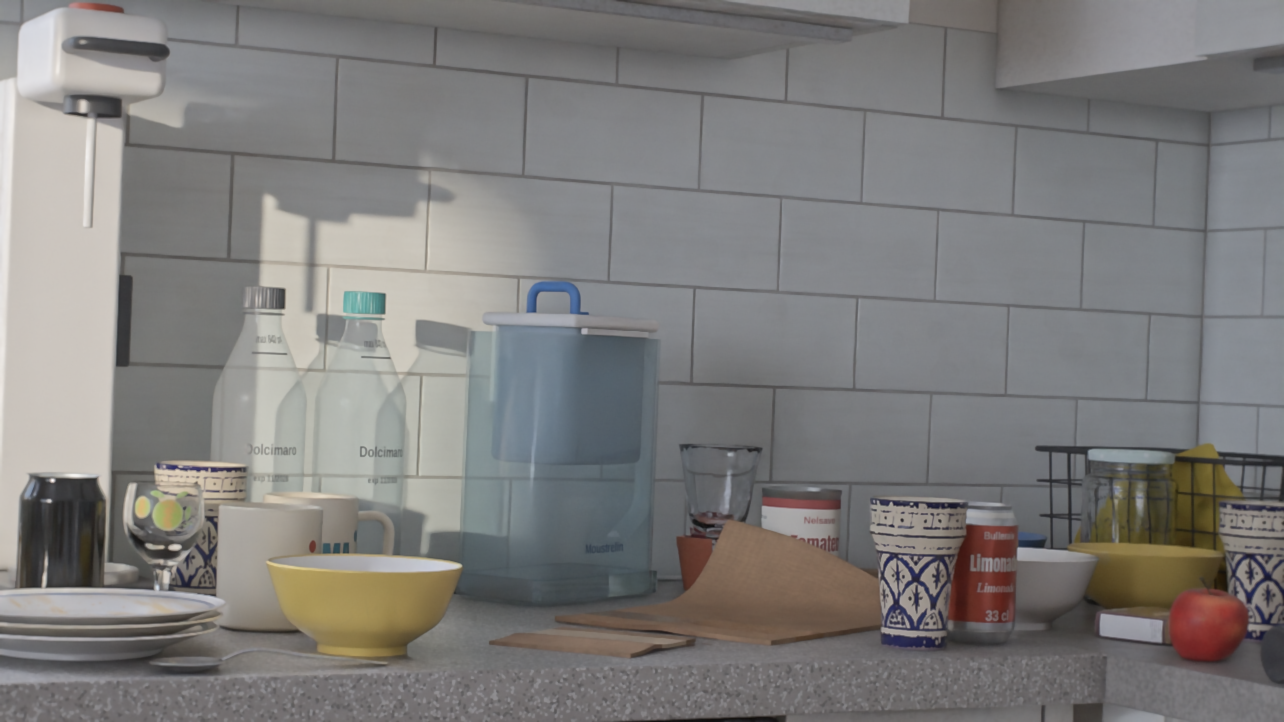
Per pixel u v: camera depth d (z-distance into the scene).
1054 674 1.928
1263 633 2.085
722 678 1.784
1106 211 2.727
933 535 1.910
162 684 1.583
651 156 2.450
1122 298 2.740
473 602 2.162
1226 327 2.760
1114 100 2.714
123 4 2.191
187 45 2.220
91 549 1.823
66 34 1.902
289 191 2.269
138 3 2.198
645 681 1.753
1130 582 2.207
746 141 2.503
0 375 2.010
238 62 2.243
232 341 2.245
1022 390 2.676
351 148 2.297
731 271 2.497
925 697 1.870
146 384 2.208
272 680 1.619
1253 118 2.733
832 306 2.556
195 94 2.224
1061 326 2.700
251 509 1.865
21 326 2.015
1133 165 2.744
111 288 2.051
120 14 1.927
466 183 2.354
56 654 1.643
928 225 2.612
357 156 2.300
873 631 2.053
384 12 2.249
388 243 2.317
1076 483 2.540
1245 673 1.856
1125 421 2.745
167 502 1.850
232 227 2.243
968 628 1.982
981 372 2.649
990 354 2.654
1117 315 2.737
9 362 2.011
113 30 1.919
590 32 2.329
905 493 2.605
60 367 2.031
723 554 2.222
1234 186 2.757
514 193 2.379
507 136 2.374
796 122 2.531
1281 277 2.684
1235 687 1.819
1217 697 1.836
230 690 1.605
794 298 2.534
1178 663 1.906
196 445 2.231
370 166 2.307
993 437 2.658
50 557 1.808
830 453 2.558
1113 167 2.730
